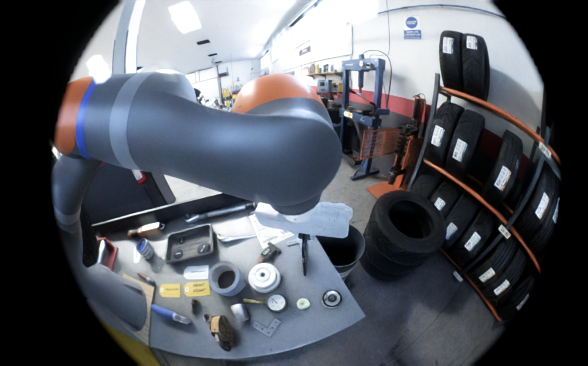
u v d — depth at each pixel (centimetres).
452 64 57.0
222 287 36.2
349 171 255.2
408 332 57.7
